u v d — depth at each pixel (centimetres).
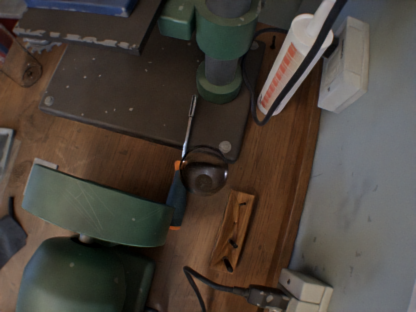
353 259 23.1
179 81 45.6
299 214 40.9
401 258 16.6
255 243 43.9
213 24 25.2
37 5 24.8
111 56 46.5
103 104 44.7
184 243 43.7
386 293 16.8
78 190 21.7
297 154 46.6
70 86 45.3
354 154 29.1
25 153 46.1
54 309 22.2
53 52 50.2
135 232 24.1
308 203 39.9
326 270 27.6
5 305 40.5
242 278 42.8
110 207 22.5
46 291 22.5
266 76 49.5
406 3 22.0
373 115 26.4
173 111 44.5
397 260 17.0
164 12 26.8
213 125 44.2
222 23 25.0
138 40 24.5
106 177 45.5
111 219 22.6
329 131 38.9
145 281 37.9
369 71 29.2
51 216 21.1
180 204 41.7
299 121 48.0
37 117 47.5
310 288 24.6
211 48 29.6
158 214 26.4
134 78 45.6
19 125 47.1
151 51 46.7
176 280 42.6
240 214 41.8
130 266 38.1
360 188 25.8
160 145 46.7
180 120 44.3
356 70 29.2
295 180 43.6
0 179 44.3
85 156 46.2
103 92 45.1
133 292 37.4
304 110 48.4
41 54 50.2
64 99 44.8
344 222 27.2
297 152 46.9
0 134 45.5
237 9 24.0
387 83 24.5
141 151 46.5
